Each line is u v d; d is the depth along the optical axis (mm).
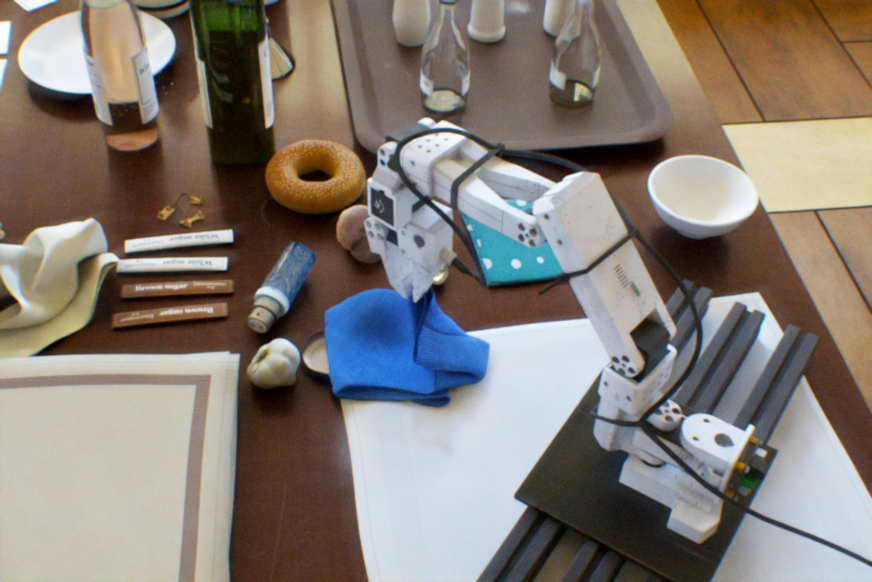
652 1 1483
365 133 1229
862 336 2109
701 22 2865
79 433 920
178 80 1324
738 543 897
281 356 971
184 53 1364
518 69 1356
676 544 851
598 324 802
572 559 882
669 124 1258
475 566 875
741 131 2546
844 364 1037
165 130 1255
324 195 1138
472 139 848
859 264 2249
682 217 1103
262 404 983
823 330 1067
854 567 884
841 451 965
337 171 1170
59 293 1053
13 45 1365
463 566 875
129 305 1063
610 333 799
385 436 961
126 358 977
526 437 965
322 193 1138
